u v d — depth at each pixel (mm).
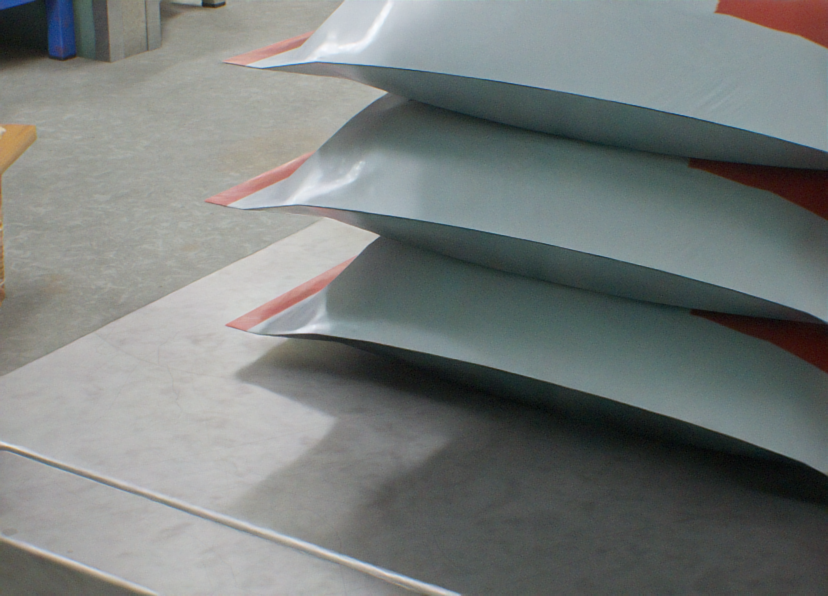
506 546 377
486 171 417
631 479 406
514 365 426
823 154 364
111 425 431
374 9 426
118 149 2383
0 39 2931
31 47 2898
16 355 1750
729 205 388
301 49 442
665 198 395
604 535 382
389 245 461
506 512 391
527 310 427
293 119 2515
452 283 439
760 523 387
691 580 365
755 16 381
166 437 425
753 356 400
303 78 2722
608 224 399
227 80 2712
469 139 421
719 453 418
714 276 385
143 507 394
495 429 430
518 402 442
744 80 373
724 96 374
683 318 411
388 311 446
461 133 424
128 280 1937
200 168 2306
